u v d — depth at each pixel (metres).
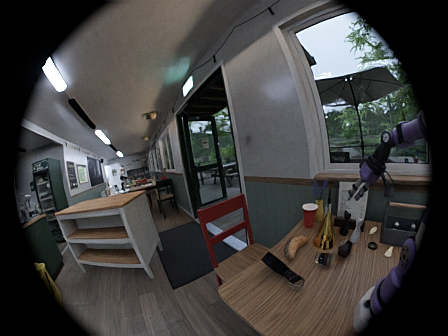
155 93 1.997
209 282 1.093
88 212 0.928
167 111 2.858
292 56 0.603
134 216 1.189
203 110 3.198
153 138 5.152
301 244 0.457
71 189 2.195
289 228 0.931
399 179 0.278
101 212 0.961
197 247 1.720
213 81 1.386
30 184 1.187
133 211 1.194
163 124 3.340
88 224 1.173
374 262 0.218
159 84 1.754
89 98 1.267
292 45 0.594
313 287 0.266
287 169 0.874
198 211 0.764
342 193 0.490
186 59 1.327
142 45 0.854
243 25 0.754
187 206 2.889
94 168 4.466
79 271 0.926
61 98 0.839
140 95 1.886
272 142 0.926
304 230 0.569
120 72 1.120
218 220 2.493
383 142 0.177
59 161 1.855
